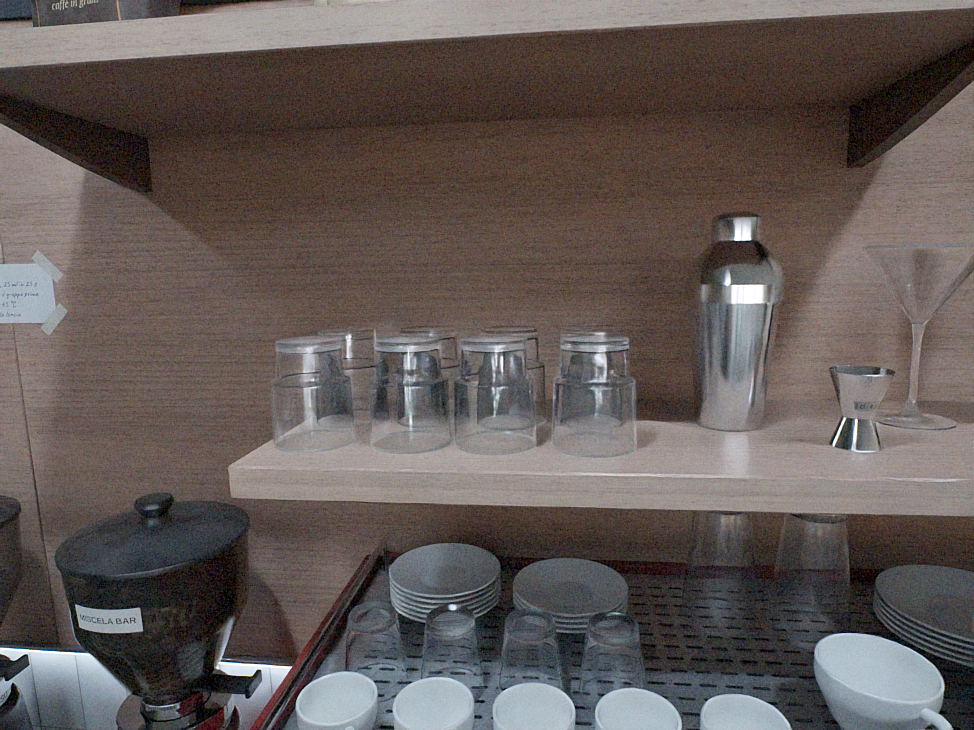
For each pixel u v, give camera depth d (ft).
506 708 1.572
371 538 2.684
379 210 2.453
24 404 2.783
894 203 2.237
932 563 2.429
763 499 1.574
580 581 2.293
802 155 2.247
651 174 2.316
